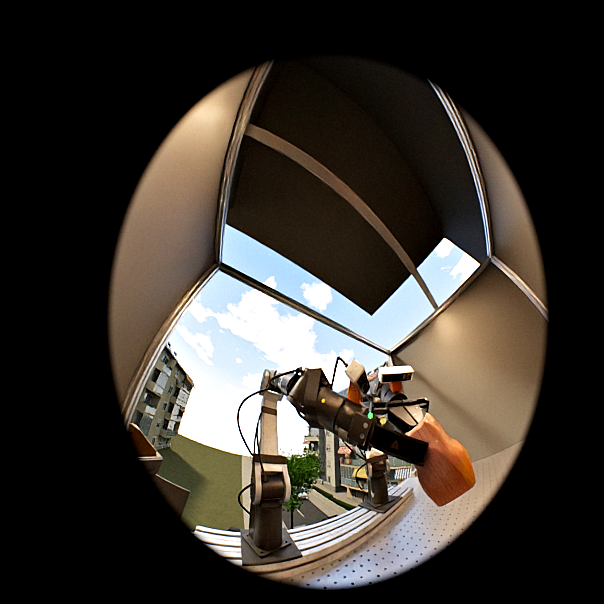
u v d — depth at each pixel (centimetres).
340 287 167.3
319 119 57.1
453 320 62.7
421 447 10.5
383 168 81.4
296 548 11.3
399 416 19.8
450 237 101.2
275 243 126.3
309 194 98.2
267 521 13.3
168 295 23.1
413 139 47.0
